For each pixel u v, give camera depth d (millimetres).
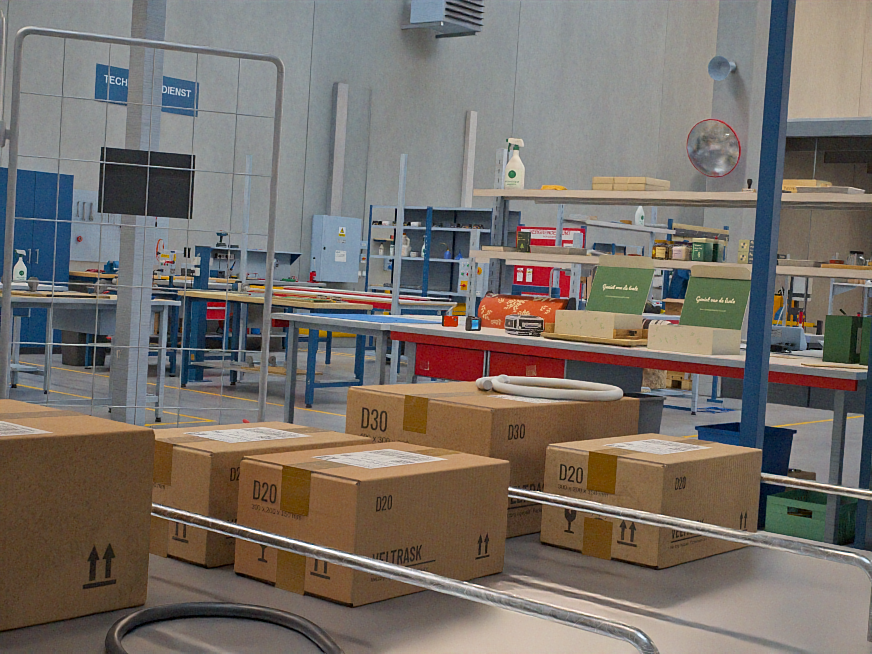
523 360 6100
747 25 13893
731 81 14007
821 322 24629
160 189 3276
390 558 1572
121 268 8673
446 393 2102
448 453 1781
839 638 1529
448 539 1657
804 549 1574
